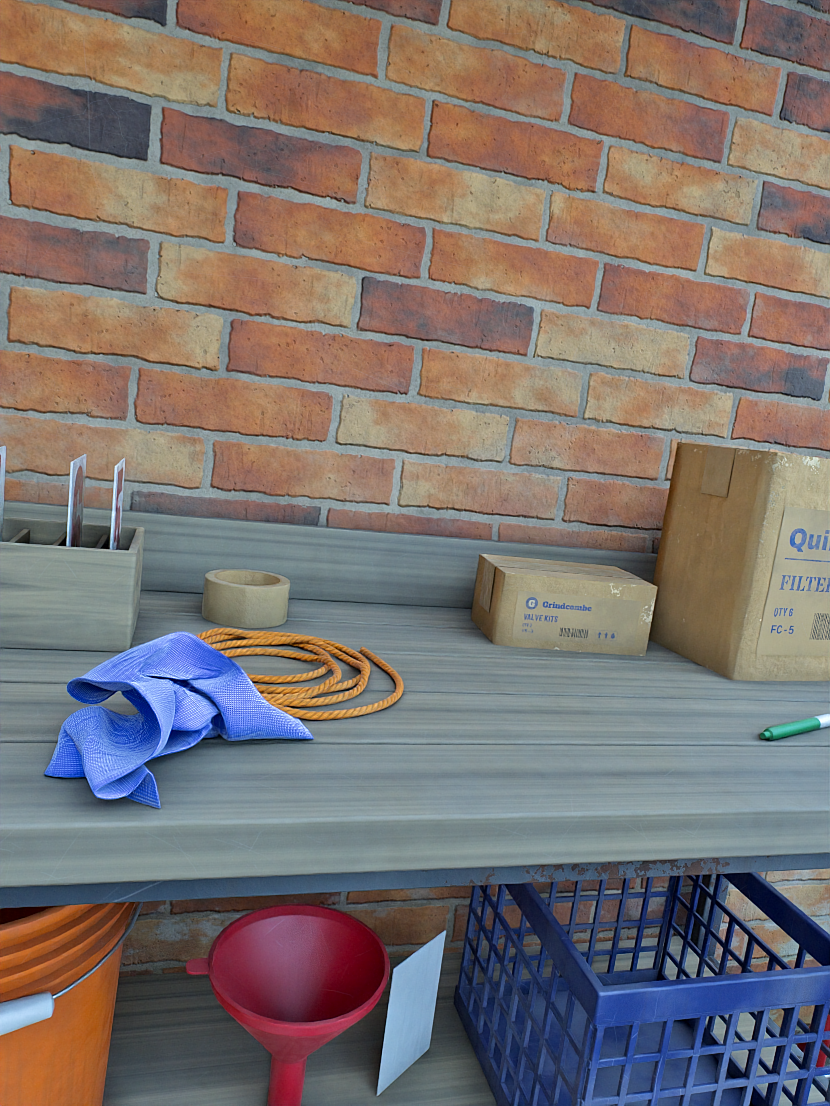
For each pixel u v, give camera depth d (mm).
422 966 975
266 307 1010
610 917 1339
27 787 498
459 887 1249
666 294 1151
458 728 684
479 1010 1030
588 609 975
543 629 970
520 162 1060
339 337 1041
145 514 998
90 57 908
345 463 1074
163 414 1002
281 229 997
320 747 611
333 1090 951
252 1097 928
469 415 1108
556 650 975
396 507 1105
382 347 1058
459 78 1019
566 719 739
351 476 1080
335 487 1077
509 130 1048
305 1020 921
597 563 1180
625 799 586
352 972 926
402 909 1230
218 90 949
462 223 1055
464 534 1139
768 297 1196
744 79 1121
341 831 510
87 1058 739
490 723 705
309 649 845
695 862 634
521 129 1052
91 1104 769
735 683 928
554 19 1036
